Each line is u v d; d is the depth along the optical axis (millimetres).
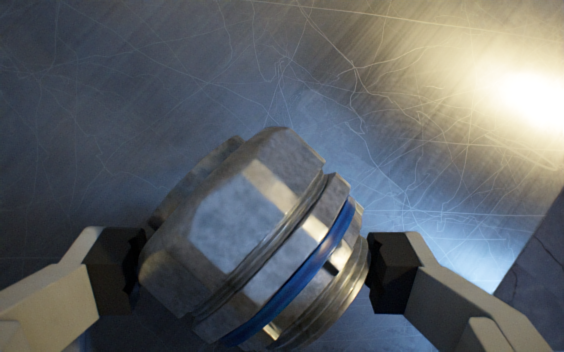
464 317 82
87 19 131
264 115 136
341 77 142
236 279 78
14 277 120
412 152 143
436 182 143
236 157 81
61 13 130
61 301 80
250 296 75
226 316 79
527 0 157
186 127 132
